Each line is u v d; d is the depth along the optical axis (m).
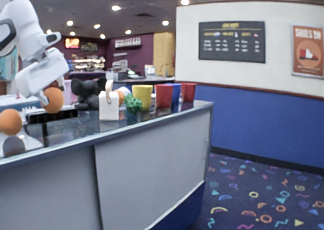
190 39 2.866
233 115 2.662
